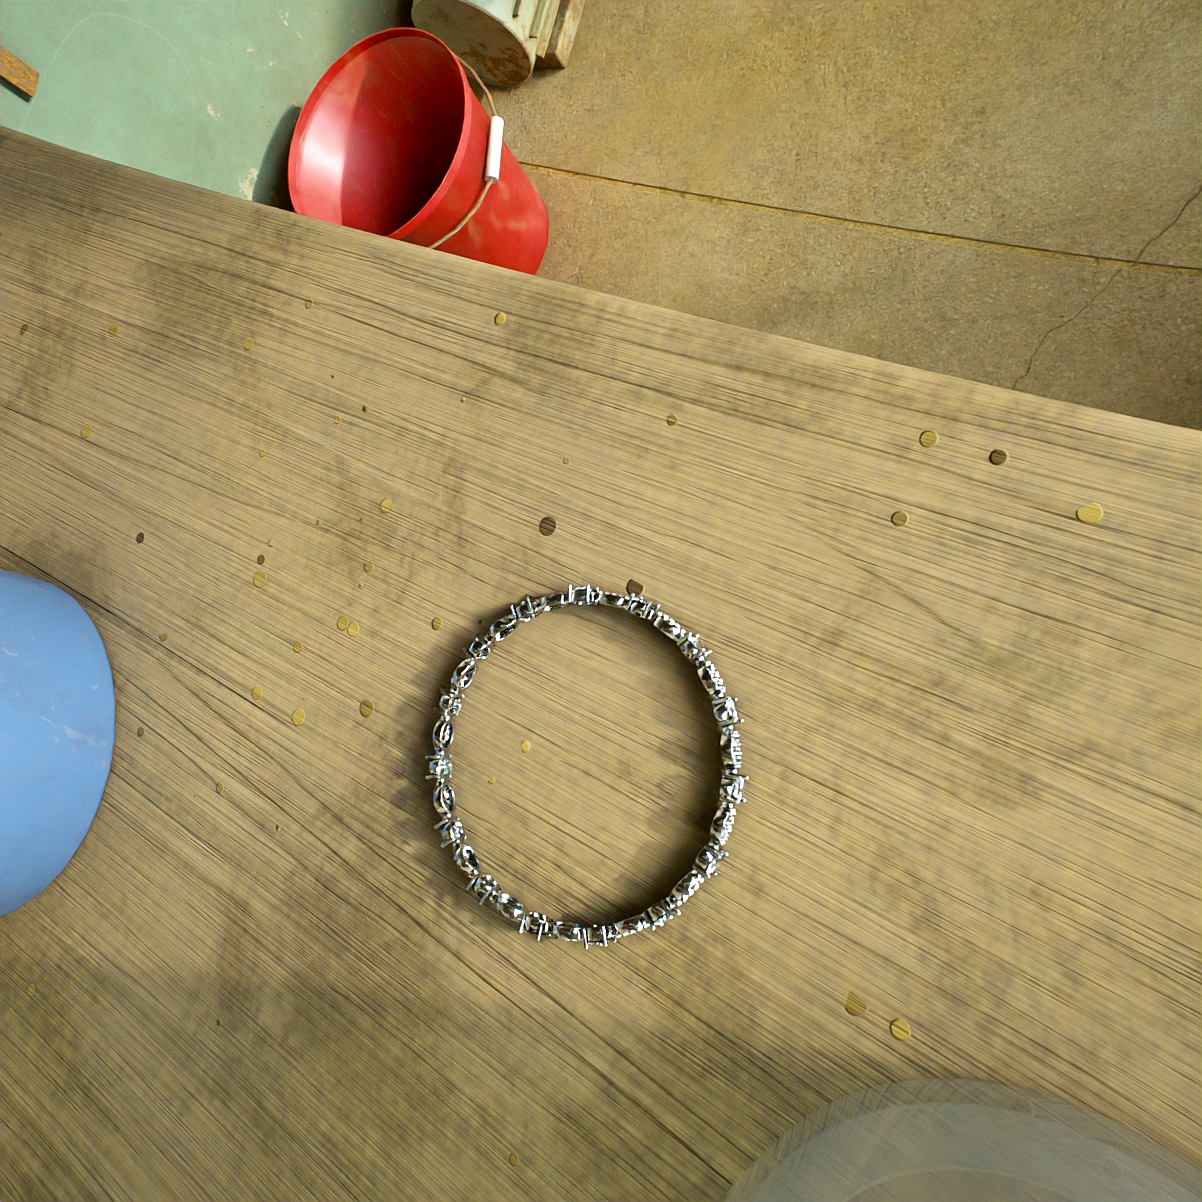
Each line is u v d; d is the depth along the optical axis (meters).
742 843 0.158
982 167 1.009
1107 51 0.974
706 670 0.162
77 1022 0.222
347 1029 0.189
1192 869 0.131
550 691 0.180
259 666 0.215
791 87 1.125
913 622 0.151
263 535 0.221
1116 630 0.139
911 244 1.030
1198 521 0.136
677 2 1.216
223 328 0.237
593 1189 0.161
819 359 0.166
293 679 0.210
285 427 0.223
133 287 0.256
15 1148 0.223
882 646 0.153
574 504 0.184
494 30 1.175
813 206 1.089
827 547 0.159
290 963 0.198
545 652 0.182
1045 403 0.149
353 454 0.212
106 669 0.233
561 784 0.176
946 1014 0.141
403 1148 0.179
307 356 0.223
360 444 0.211
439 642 0.193
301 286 0.227
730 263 1.126
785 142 1.117
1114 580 0.140
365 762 0.197
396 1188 0.178
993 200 0.998
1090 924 0.135
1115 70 0.968
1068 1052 0.134
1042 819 0.139
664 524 0.174
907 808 0.148
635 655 0.173
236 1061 0.200
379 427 0.210
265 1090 0.195
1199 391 0.888
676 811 0.165
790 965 0.152
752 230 1.119
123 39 1.027
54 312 0.269
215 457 0.232
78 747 0.221
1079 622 0.141
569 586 0.176
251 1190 0.193
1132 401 0.910
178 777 0.221
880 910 0.147
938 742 0.147
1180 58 0.945
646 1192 0.157
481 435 0.197
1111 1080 0.132
